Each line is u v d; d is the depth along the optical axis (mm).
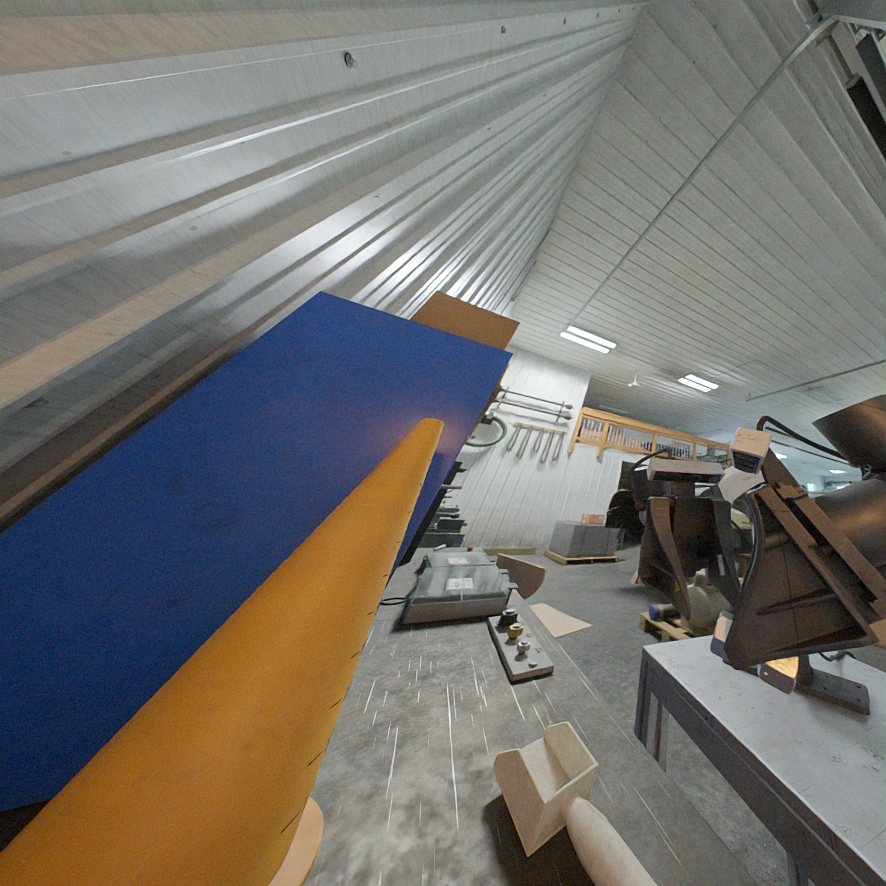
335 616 223
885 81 1764
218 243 339
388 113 469
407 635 511
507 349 6621
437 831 220
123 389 323
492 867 201
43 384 252
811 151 2763
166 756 162
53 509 266
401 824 223
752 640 155
